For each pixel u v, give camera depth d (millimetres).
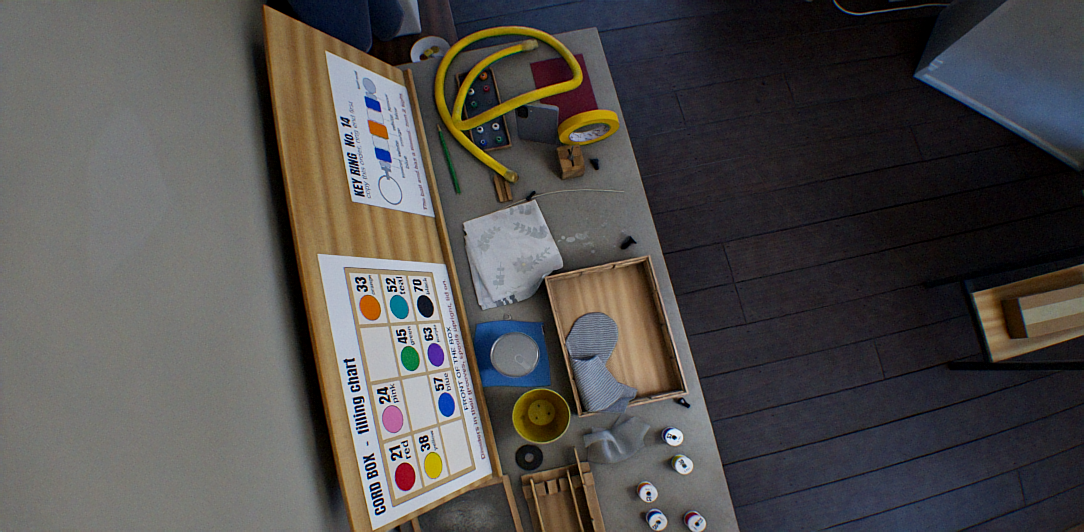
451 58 1160
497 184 1123
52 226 399
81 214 435
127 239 490
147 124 557
